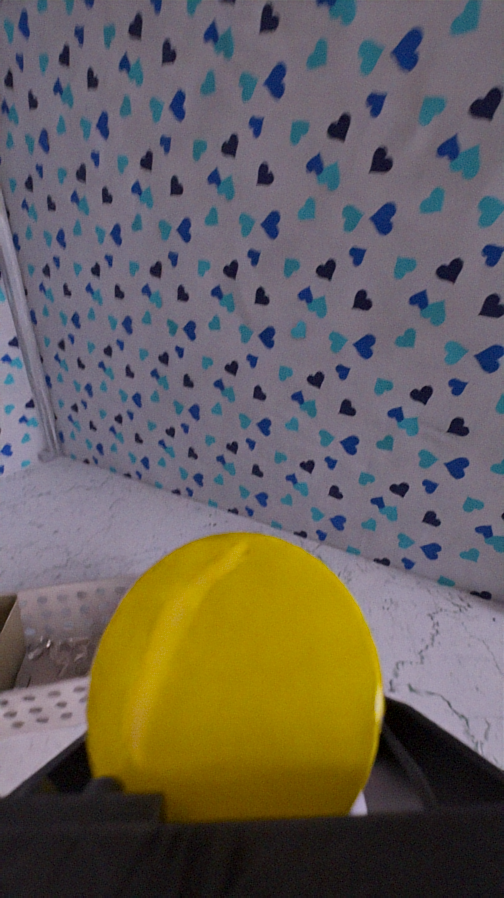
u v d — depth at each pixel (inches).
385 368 20.25
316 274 20.09
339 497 24.98
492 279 16.46
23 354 34.63
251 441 26.79
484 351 17.68
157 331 27.08
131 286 26.63
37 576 23.71
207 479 30.60
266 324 22.67
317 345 21.62
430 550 23.19
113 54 20.71
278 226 20.07
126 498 32.58
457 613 21.63
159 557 25.65
